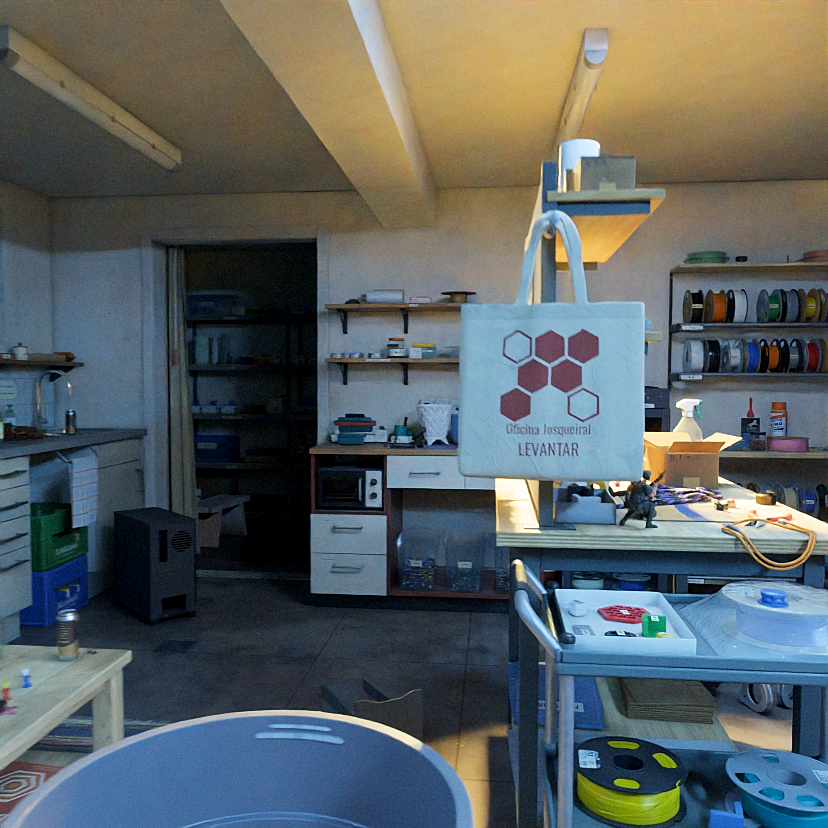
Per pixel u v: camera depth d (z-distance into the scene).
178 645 3.443
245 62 2.645
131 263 4.597
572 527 1.555
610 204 1.528
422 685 3.005
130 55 2.591
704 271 4.188
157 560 3.719
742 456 3.891
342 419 4.278
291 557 5.152
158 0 2.213
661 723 2.190
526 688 1.592
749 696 2.807
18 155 3.758
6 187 4.221
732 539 1.484
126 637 3.552
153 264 4.584
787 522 1.598
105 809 1.040
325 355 4.483
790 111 3.112
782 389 4.231
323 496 4.056
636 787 1.279
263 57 2.080
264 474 6.585
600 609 1.416
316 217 4.463
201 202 4.532
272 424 6.556
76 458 4.141
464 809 0.910
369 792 1.123
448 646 3.445
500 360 1.442
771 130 3.350
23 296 4.381
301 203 4.469
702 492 1.912
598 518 1.608
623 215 1.660
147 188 4.404
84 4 2.238
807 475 4.239
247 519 6.539
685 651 1.194
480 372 1.454
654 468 2.230
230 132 3.398
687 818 1.299
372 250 4.437
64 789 0.977
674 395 4.295
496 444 1.449
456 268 4.391
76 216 4.619
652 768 1.338
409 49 2.537
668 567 1.554
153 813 1.098
